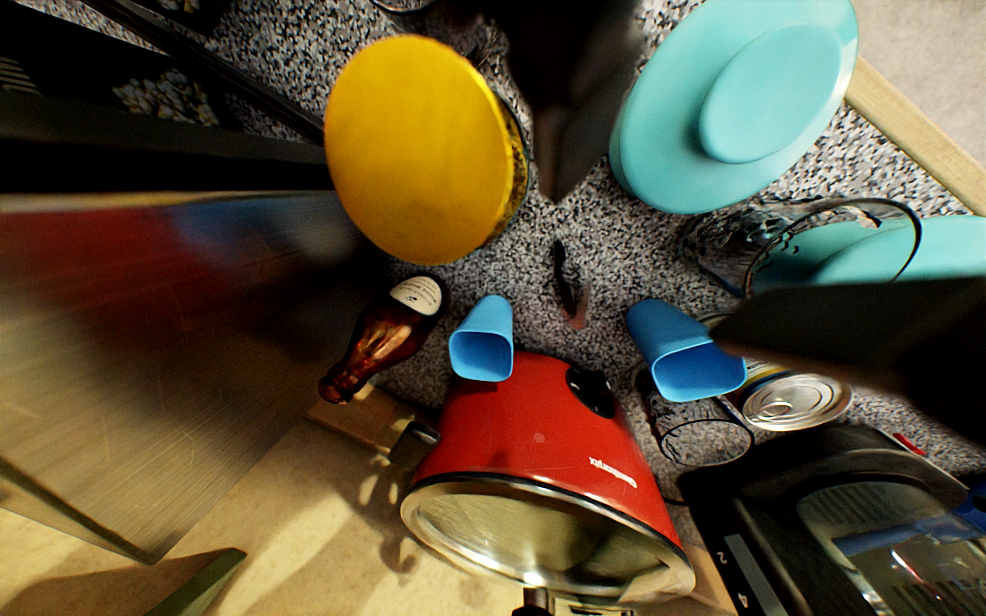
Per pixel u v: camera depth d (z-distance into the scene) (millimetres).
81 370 82
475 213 93
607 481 190
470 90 75
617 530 171
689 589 203
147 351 98
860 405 286
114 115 76
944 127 738
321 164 133
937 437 289
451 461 200
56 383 78
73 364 79
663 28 170
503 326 224
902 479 272
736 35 120
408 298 231
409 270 304
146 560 171
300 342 204
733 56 112
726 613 458
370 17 194
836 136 181
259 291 135
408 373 403
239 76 190
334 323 244
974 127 727
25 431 77
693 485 381
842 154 185
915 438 295
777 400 193
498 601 316
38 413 78
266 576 244
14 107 59
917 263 151
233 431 184
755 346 52
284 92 231
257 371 172
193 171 85
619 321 288
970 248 144
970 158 173
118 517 128
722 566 309
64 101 69
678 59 130
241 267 117
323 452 344
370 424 384
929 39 665
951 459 301
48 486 91
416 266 300
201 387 133
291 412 265
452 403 275
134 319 88
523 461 186
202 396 137
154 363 103
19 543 197
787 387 185
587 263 261
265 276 133
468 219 95
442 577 307
